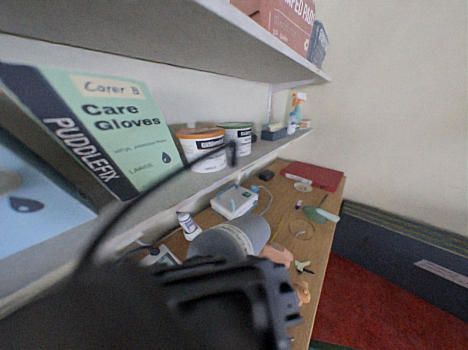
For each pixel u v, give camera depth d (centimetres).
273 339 8.5
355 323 70.7
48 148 22.1
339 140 76.8
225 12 14.1
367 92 60.2
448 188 60.2
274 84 61.4
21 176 11.8
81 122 13.9
